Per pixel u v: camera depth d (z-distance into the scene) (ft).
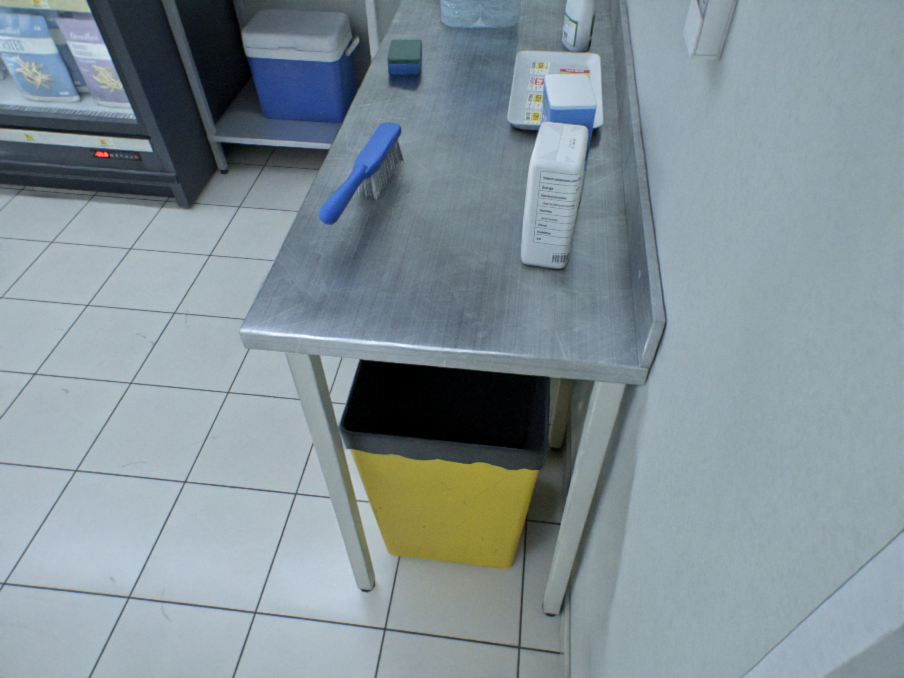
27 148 7.872
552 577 4.241
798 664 1.139
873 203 1.023
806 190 1.268
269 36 7.827
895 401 0.918
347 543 4.268
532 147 3.628
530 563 5.002
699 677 1.655
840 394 1.067
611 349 2.572
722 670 1.498
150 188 8.343
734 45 1.836
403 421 5.219
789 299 1.297
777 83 1.478
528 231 2.782
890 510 0.909
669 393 2.197
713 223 1.865
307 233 3.108
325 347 2.664
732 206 1.709
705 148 2.030
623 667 2.581
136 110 7.267
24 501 5.427
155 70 7.250
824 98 1.232
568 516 3.613
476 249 3.014
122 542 5.164
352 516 3.975
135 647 4.626
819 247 1.190
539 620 4.711
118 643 4.647
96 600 4.857
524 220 2.765
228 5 8.781
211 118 8.254
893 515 0.901
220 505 5.371
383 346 2.611
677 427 2.056
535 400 4.475
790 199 1.340
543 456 3.582
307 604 4.807
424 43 4.593
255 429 5.891
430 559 5.001
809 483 1.147
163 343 6.640
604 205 3.242
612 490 3.169
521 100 3.978
